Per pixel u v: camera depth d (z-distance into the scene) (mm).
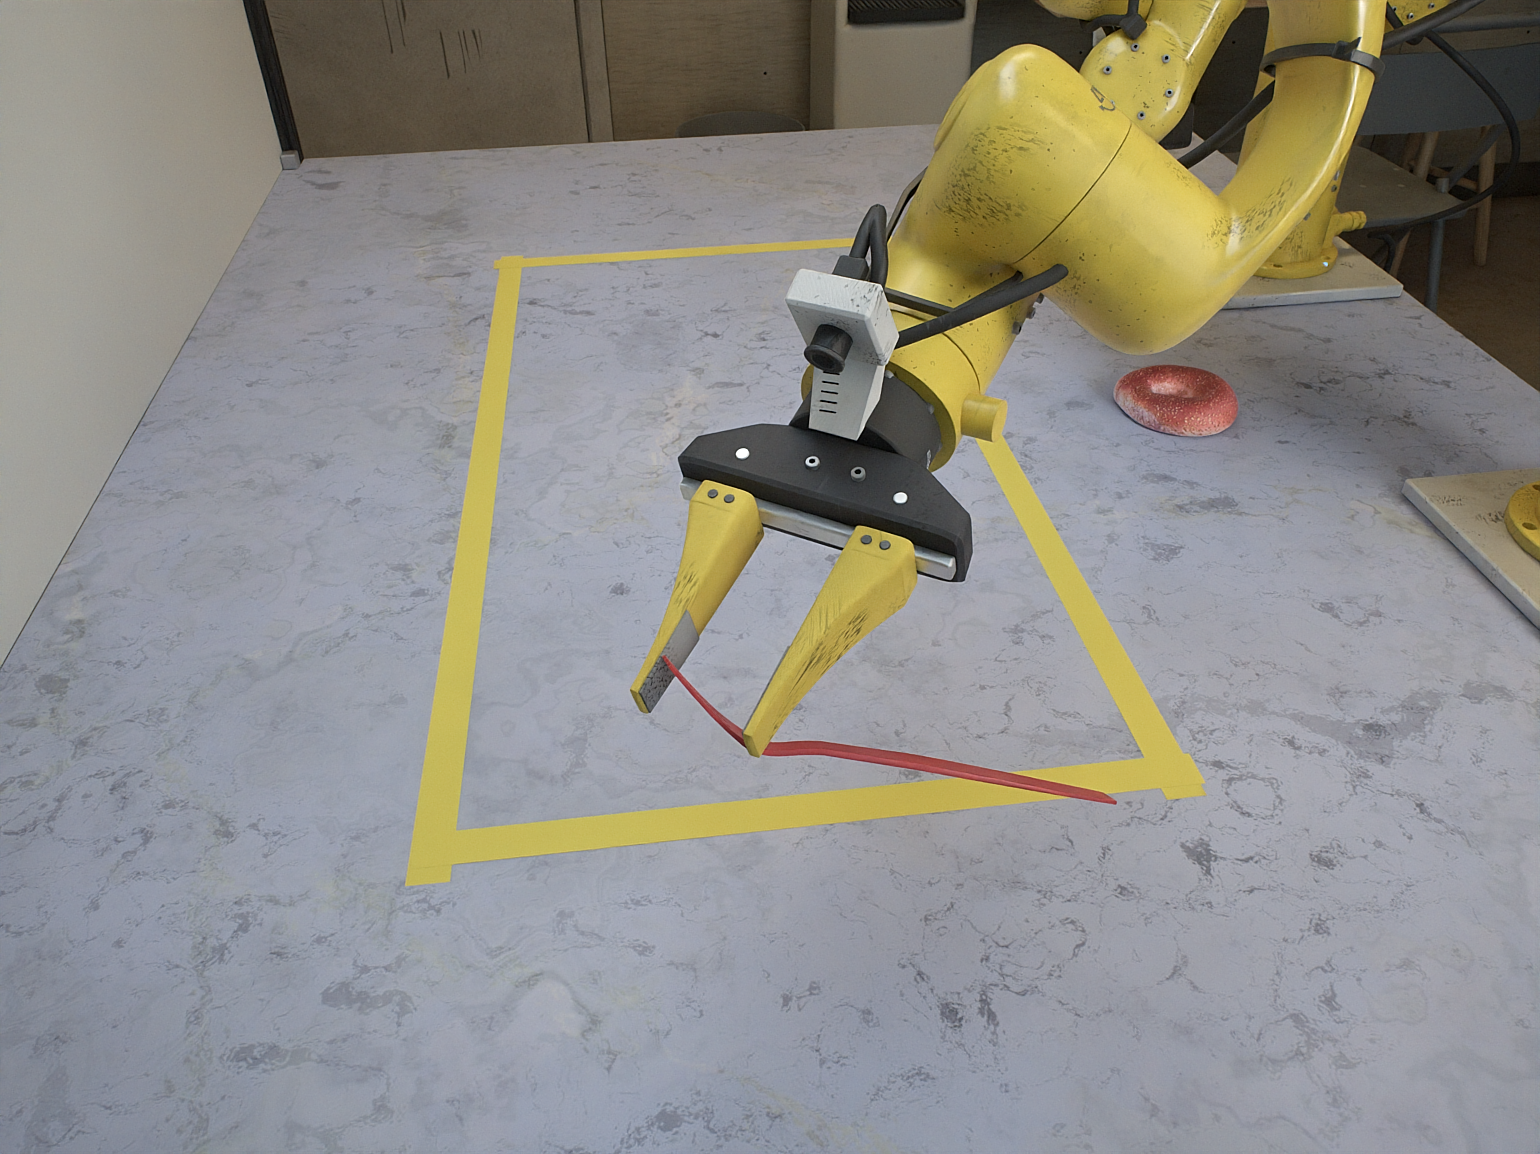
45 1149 495
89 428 883
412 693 712
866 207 1332
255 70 1383
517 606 776
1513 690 701
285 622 766
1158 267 477
